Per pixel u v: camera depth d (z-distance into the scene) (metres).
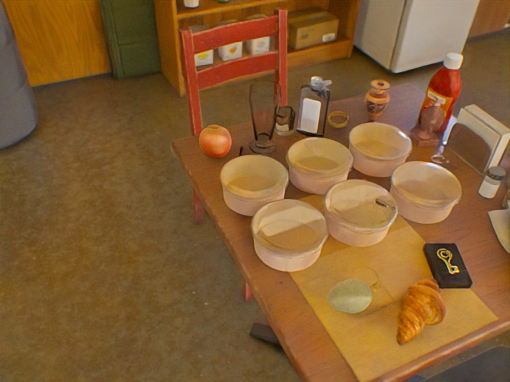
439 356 0.859
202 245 2.003
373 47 3.119
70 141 2.461
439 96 1.280
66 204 2.141
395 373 0.831
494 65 3.222
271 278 0.962
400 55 2.940
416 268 0.992
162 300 1.803
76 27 2.679
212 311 1.778
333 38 3.117
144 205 2.156
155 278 1.874
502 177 1.116
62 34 2.667
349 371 0.829
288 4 3.103
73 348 1.654
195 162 1.210
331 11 3.241
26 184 2.221
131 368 1.610
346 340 0.867
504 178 1.215
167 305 1.789
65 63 2.769
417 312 0.868
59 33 2.657
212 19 2.920
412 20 2.809
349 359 0.841
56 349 1.649
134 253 1.958
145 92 2.818
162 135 2.530
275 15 1.671
